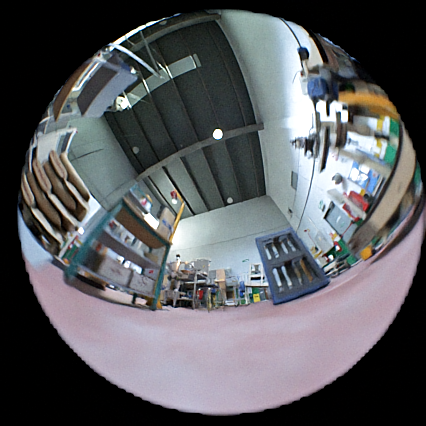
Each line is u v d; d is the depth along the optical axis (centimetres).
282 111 298.4
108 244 66.4
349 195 158.5
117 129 442.6
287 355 6.7
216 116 503.2
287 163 460.6
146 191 798.9
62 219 40.4
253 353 10.4
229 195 946.0
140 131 493.0
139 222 90.0
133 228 102.3
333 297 27.3
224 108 482.7
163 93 367.4
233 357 9.9
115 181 501.4
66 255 147.2
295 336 12.4
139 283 70.0
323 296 40.3
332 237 263.8
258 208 856.4
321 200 297.9
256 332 23.1
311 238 409.6
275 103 304.6
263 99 361.8
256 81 303.4
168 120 499.1
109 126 402.3
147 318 33.9
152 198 860.9
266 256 147.9
